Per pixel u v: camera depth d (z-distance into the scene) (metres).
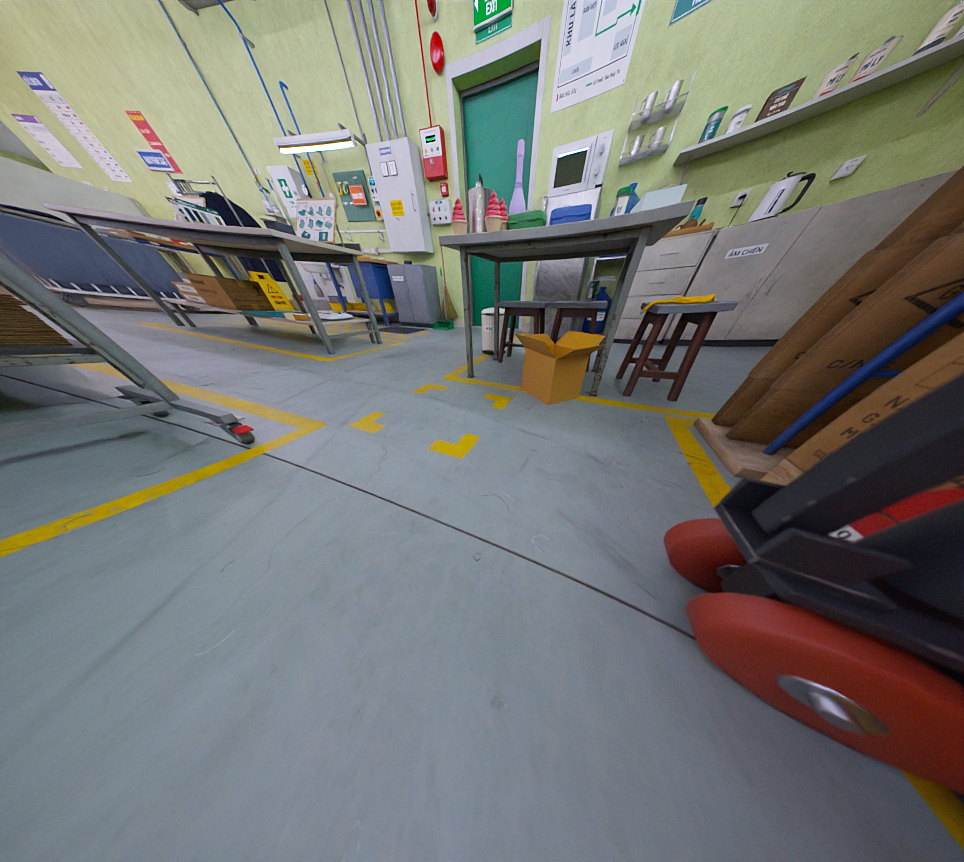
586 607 0.429
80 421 0.778
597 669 0.368
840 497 0.253
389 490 0.669
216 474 0.737
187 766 0.330
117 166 4.827
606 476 0.723
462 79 2.470
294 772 0.314
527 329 3.285
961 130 1.834
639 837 0.286
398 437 0.910
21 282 0.705
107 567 0.527
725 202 2.173
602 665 0.371
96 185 5.298
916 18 1.793
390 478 0.711
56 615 0.470
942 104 1.860
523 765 0.307
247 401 1.180
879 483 0.238
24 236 2.932
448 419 1.039
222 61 3.284
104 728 0.363
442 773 0.304
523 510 0.609
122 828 0.312
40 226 2.971
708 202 2.198
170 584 0.488
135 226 2.118
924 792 0.338
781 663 0.307
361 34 2.627
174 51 3.474
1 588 0.517
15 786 0.346
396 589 0.452
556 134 2.334
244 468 0.758
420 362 1.863
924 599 0.269
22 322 0.937
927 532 0.263
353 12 2.594
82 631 0.447
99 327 2.361
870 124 1.918
